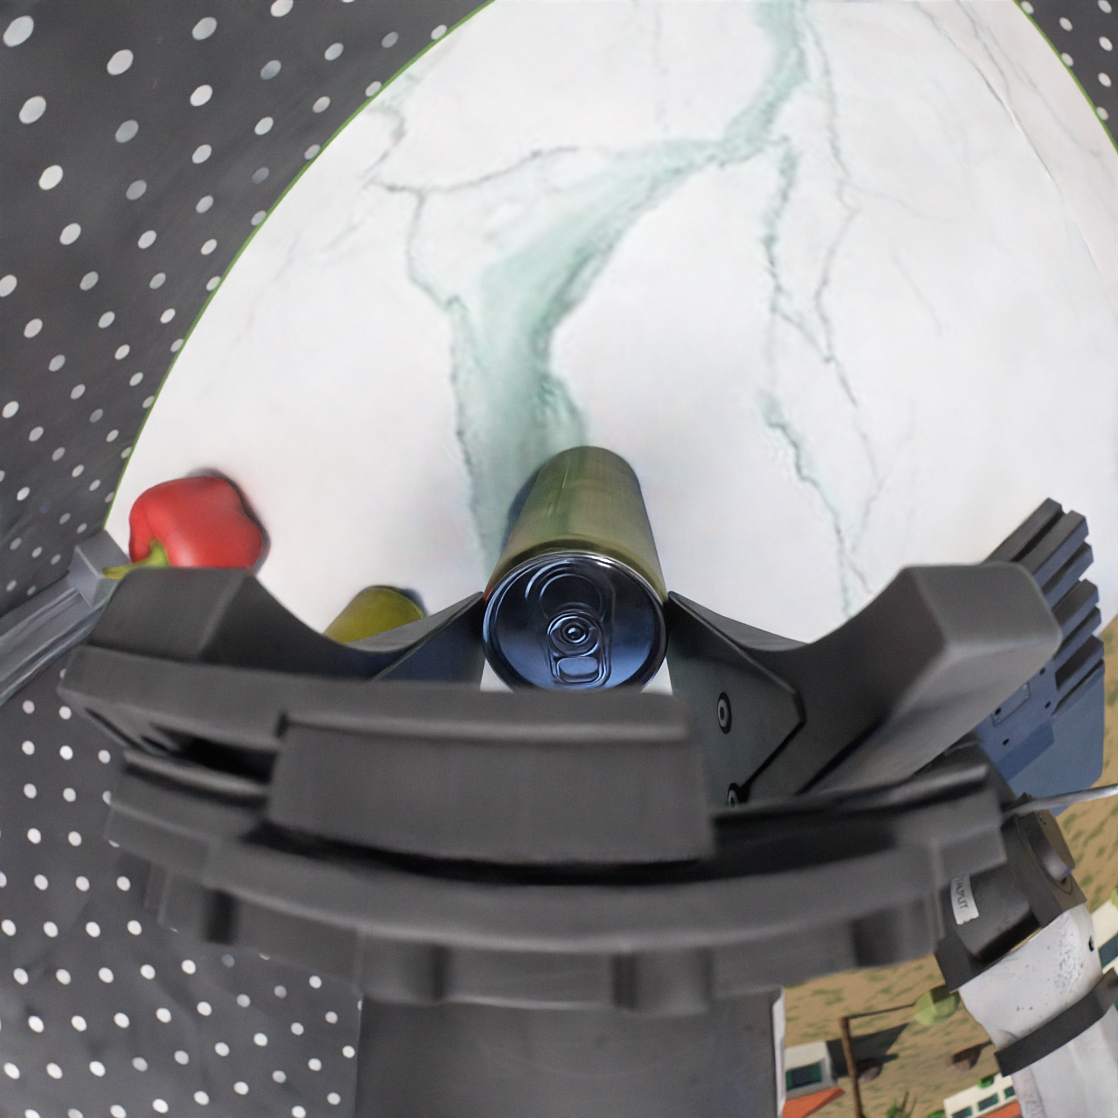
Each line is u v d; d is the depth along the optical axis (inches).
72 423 7.35
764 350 8.66
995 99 5.19
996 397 8.23
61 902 6.31
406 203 8.07
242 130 5.42
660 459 9.68
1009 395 8.14
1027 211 6.28
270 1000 9.00
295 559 11.27
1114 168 4.67
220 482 9.82
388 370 9.42
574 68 6.72
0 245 2.96
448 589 11.18
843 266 7.79
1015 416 8.29
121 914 7.55
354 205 8.10
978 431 8.60
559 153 7.53
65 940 5.68
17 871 5.73
